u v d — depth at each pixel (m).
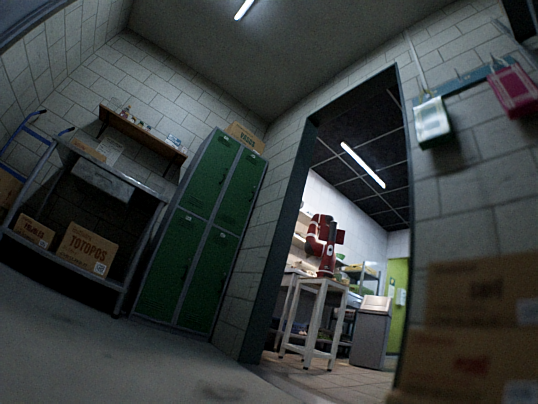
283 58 2.159
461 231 0.693
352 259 4.175
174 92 2.300
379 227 5.034
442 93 0.981
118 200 1.367
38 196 1.367
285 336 1.892
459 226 0.706
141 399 0.448
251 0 1.624
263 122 2.996
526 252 0.348
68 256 1.140
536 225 0.478
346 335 3.177
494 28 0.808
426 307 0.477
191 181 1.803
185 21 1.946
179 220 1.681
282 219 1.715
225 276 1.806
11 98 1.022
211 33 2.043
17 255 1.147
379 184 3.820
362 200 4.393
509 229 0.551
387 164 3.344
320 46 1.941
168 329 1.453
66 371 0.388
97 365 0.514
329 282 1.855
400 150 3.018
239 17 1.810
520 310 0.311
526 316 0.296
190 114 2.374
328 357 1.660
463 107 0.868
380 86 1.653
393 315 4.778
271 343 2.799
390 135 2.852
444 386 0.340
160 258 1.537
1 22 0.615
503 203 0.598
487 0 0.886
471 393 0.289
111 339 0.800
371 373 1.794
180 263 1.616
